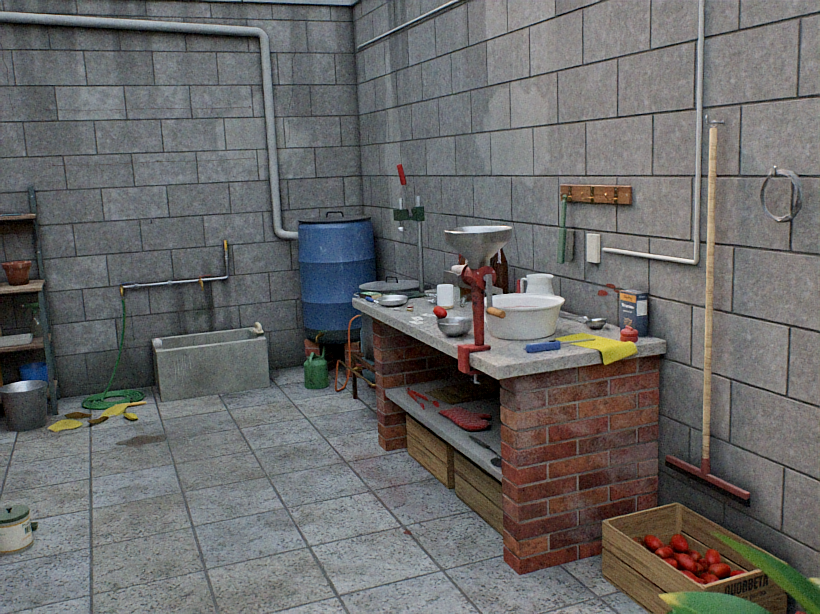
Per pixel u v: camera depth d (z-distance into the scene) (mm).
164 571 2991
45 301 5232
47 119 5105
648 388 2954
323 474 3867
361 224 5445
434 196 4723
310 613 2670
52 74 5077
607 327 3152
